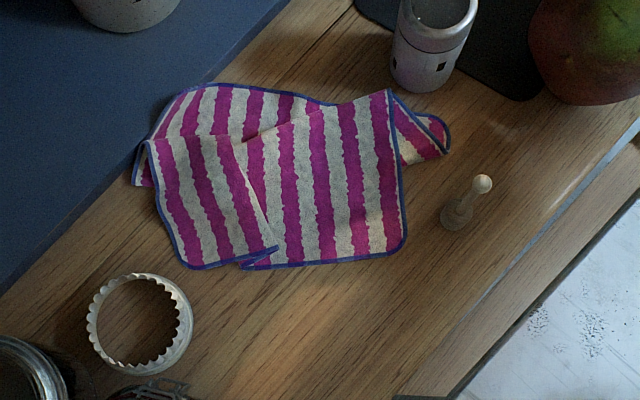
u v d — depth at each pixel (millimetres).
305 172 612
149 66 623
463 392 590
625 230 610
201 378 596
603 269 605
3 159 611
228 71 644
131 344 603
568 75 550
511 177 619
